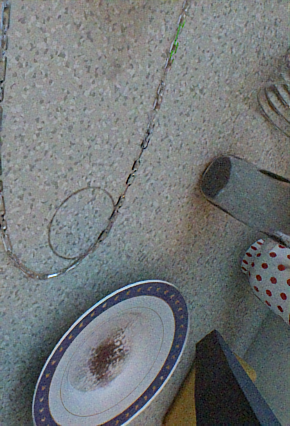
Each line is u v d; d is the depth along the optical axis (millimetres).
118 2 242
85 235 288
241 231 374
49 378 289
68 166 263
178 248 340
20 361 298
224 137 323
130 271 322
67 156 260
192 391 397
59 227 275
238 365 139
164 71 275
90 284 306
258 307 432
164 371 352
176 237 335
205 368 146
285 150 366
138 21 253
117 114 268
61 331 308
